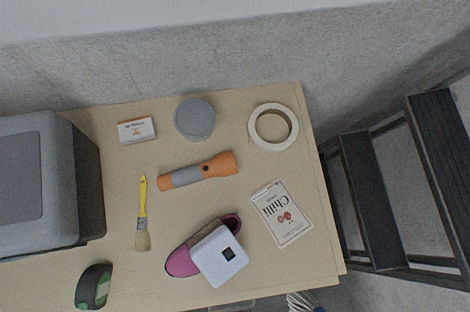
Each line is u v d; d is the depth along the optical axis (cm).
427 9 46.1
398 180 86.2
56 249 42.7
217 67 53.3
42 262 52.2
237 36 45.4
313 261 53.1
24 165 38.5
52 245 37.1
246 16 9.4
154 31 41.4
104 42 42.0
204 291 51.4
